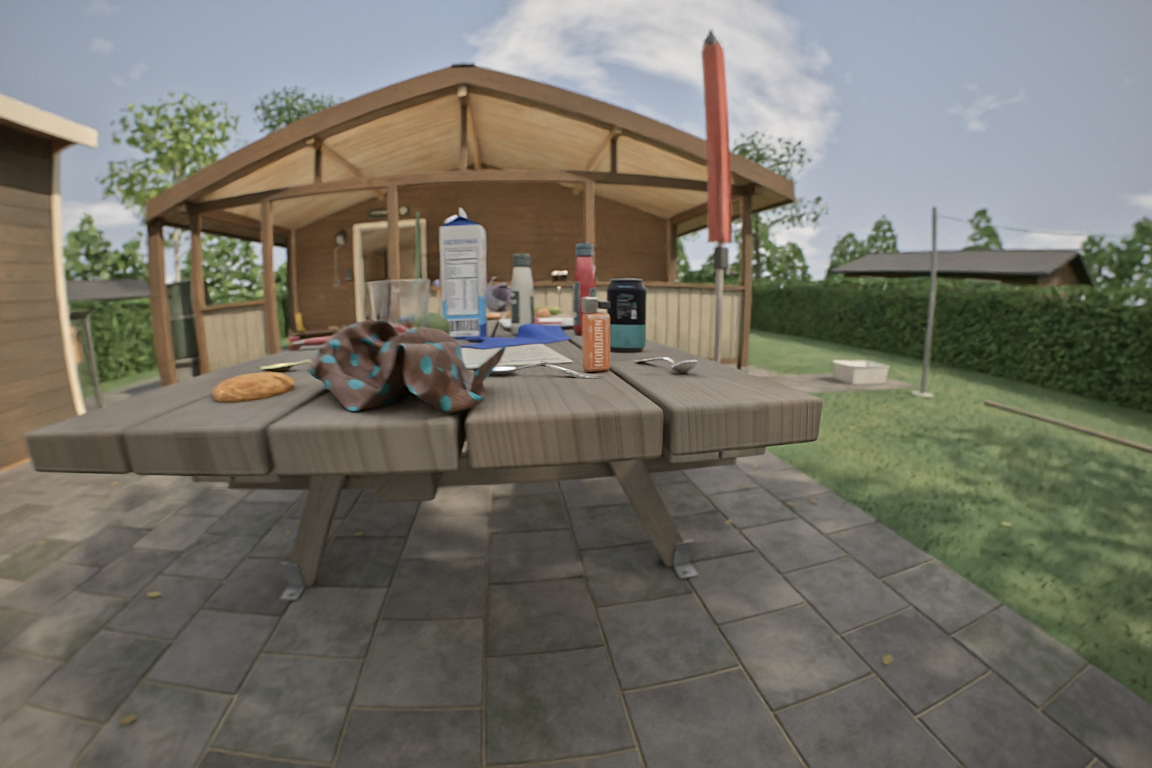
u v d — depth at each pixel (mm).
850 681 762
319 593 1093
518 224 6040
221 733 582
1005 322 4444
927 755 531
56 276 1937
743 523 1527
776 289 10358
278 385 360
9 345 1583
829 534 1400
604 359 447
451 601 1120
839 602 1034
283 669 792
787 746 635
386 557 1314
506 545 1423
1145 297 2483
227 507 1535
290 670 794
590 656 929
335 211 5499
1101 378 3077
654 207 5957
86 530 1159
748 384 388
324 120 3099
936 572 1076
